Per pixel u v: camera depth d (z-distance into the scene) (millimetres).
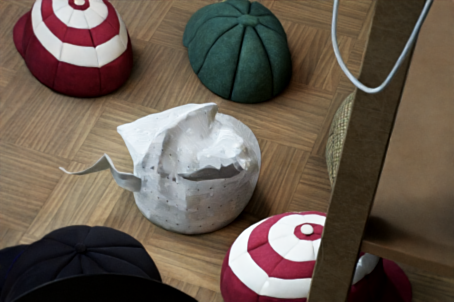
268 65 1786
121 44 1774
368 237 1262
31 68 1794
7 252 1520
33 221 1571
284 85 1830
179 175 1519
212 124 1559
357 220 1238
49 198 1607
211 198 1549
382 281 1495
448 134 1409
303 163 1715
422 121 1423
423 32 1568
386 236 1266
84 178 1644
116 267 1380
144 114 1763
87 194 1620
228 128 1560
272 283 1426
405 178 1341
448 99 1462
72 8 1760
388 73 1104
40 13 1777
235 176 1538
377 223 1280
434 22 1589
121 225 1582
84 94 1767
